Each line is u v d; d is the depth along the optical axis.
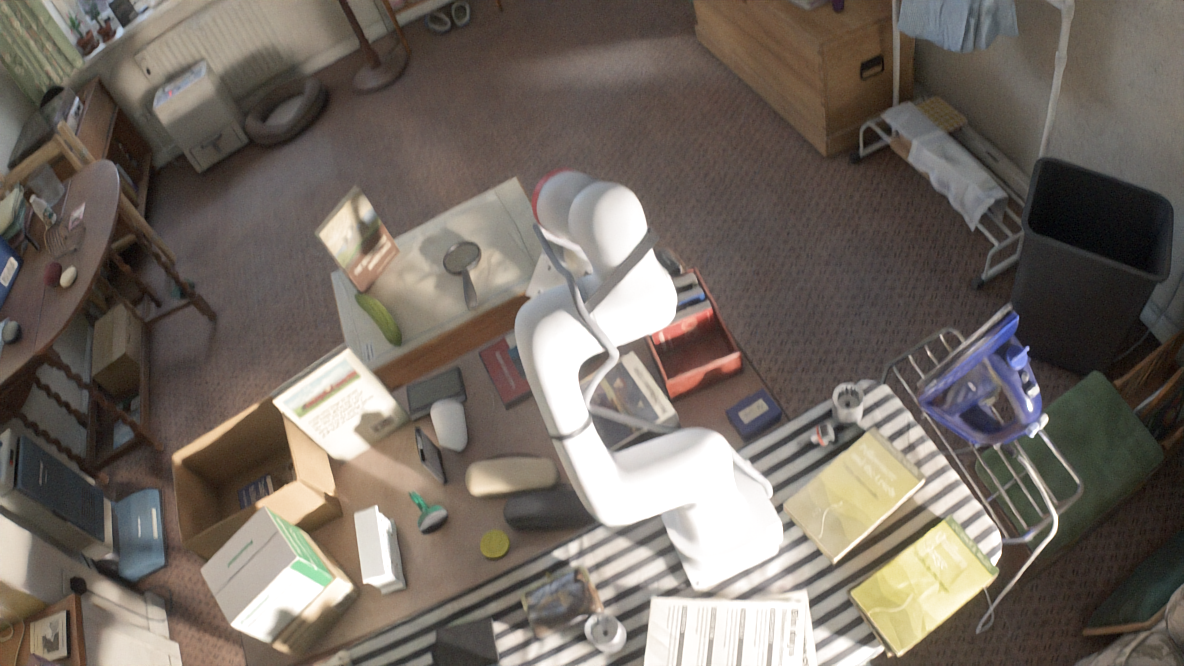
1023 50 1.843
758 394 1.188
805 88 2.368
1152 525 1.508
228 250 3.015
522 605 1.047
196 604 2.038
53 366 1.965
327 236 1.432
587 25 3.304
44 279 1.934
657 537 1.064
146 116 3.433
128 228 2.301
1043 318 1.715
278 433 1.344
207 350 2.683
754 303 2.208
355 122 3.312
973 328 1.977
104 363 2.566
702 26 2.928
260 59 3.482
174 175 3.572
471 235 1.596
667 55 3.019
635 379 1.218
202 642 1.955
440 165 2.942
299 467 1.174
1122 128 1.602
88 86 3.057
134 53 3.129
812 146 2.524
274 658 1.131
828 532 0.979
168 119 3.150
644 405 1.187
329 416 1.239
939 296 2.064
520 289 1.474
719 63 2.911
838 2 2.106
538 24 3.414
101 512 2.043
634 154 2.701
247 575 1.023
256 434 1.318
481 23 3.560
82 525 1.906
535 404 1.313
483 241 1.576
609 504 0.814
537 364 0.777
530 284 1.100
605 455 0.828
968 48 1.752
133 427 2.306
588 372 1.325
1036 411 0.890
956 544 0.918
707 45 2.959
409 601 1.148
